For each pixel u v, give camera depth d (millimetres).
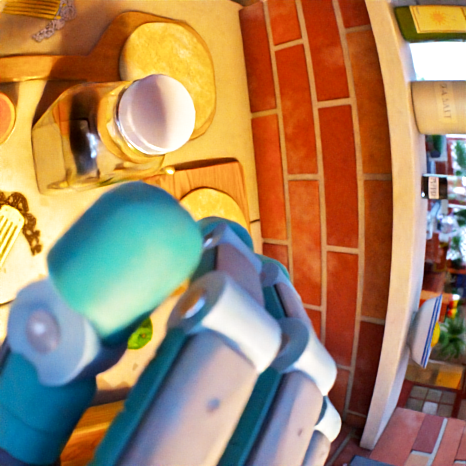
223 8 509
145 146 180
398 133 368
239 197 566
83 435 356
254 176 622
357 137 467
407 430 522
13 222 294
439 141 4389
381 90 412
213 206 510
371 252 495
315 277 583
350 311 546
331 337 587
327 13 424
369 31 388
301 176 559
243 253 72
